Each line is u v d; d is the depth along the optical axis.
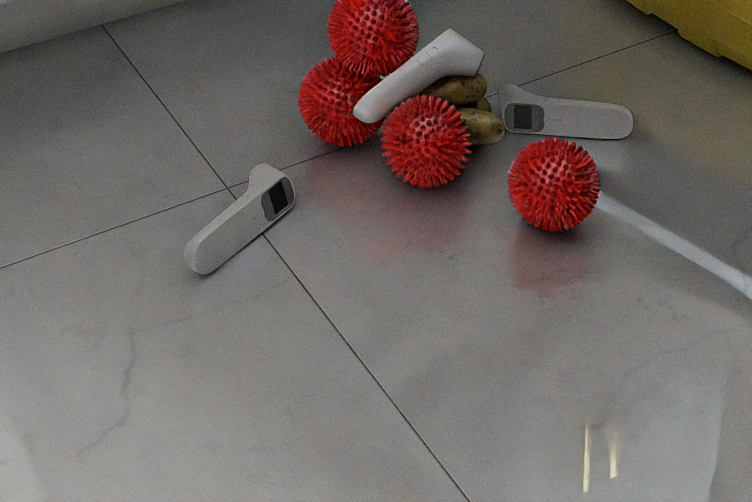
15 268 1.270
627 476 1.150
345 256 1.310
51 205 1.332
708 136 1.476
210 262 1.276
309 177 1.386
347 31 1.325
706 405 1.210
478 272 1.307
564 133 1.454
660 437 1.181
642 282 1.313
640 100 1.512
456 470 1.142
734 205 1.400
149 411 1.164
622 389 1.217
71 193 1.346
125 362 1.200
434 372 1.216
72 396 1.169
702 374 1.235
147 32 1.539
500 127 1.405
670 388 1.221
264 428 1.159
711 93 1.530
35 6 1.484
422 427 1.171
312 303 1.264
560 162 1.294
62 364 1.193
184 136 1.418
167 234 1.315
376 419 1.174
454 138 1.345
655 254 1.341
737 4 1.478
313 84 1.369
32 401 1.163
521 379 1.217
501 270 1.311
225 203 1.351
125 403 1.168
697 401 1.213
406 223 1.348
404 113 1.342
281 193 1.332
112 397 1.172
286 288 1.275
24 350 1.202
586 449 1.167
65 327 1.223
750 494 1.145
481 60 1.389
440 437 1.165
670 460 1.165
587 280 1.310
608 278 1.313
